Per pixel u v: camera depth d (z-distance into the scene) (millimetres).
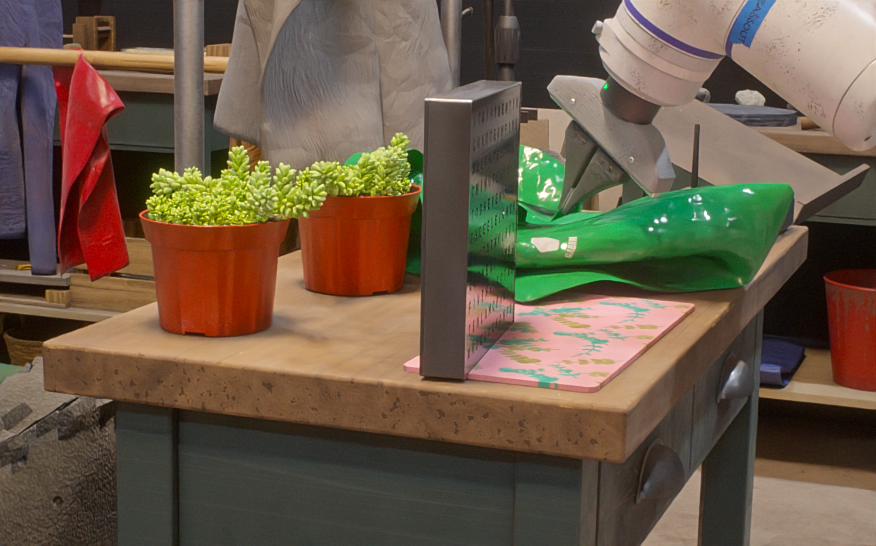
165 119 4137
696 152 1919
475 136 1155
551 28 4351
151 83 4088
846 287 3670
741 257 1520
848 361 3720
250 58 2275
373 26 2168
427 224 1153
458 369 1167
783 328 4270
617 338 1303
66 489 1408
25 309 4400
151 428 1294
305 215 1269
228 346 1266
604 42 1423
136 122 4167
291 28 2107
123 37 4795
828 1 1312
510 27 2561
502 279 1293
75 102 2578
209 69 2526
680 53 1383
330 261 1458
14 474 1378
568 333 1317
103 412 1470
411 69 2226
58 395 1440
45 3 2780
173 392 1234
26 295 4487
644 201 1517
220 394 1221
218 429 1284
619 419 1117
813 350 4101
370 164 1449
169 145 4145
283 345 1274
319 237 1458
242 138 2291
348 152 2148
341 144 2142
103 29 4666
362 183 1450
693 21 1366
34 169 2716
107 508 1471
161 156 4817
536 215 1533
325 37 2144
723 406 1712
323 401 1192
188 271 1282
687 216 1489
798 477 3804
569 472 1179
